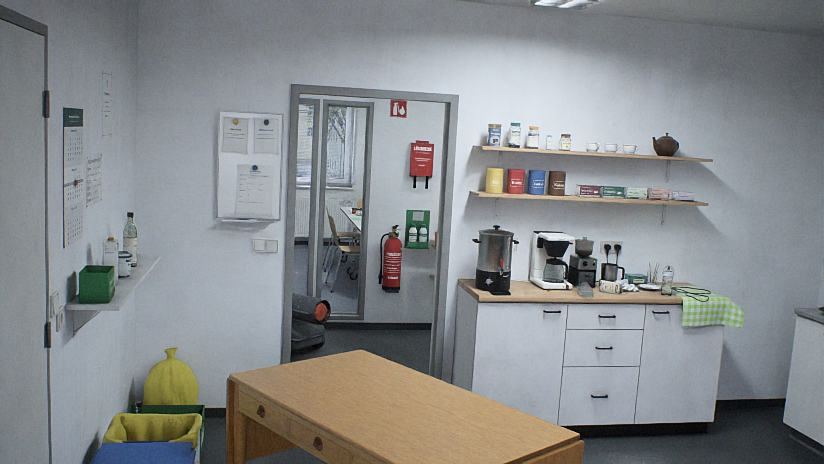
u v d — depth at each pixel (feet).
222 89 14.457
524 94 15.573
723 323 15.325
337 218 38.258
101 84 11.121
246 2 14.313
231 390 10.855
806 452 15.139
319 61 14.719
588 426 15.383
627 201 15.553
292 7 14.482
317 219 22.110
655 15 15.358
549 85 15.645
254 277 15.075
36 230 8.008
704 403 15.588
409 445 8.687
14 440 7.430
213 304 15.000
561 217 16.102
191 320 14.963
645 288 15.665
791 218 17.148
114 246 10.588
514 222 15.922
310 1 14.528
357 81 14.909
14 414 7.417
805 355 15.255
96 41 10.690
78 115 9.744
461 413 9.785
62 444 9.446
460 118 15.396
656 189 15.916
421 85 15.154
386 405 9.923
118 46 12.278
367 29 14.802
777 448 15.282
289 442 11.639
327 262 31.628
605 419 15.209
